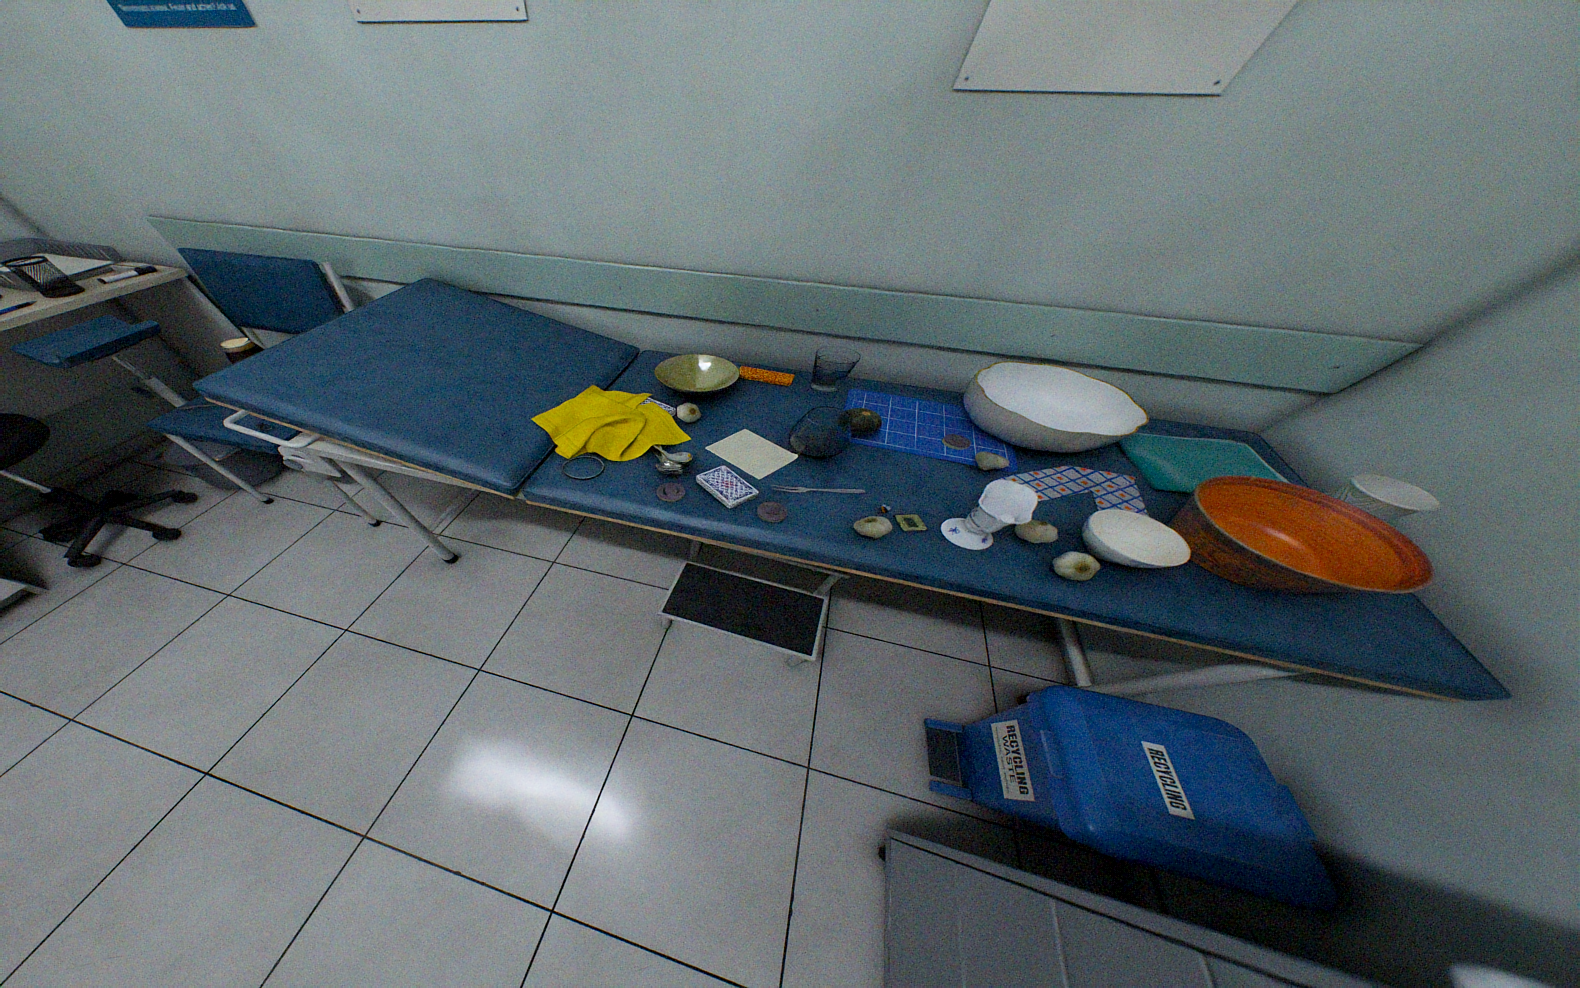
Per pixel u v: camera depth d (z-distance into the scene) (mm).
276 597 1273
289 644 1171
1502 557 555
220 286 1175
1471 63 475
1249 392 821
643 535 1448
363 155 884
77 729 1020
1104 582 596
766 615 1076
